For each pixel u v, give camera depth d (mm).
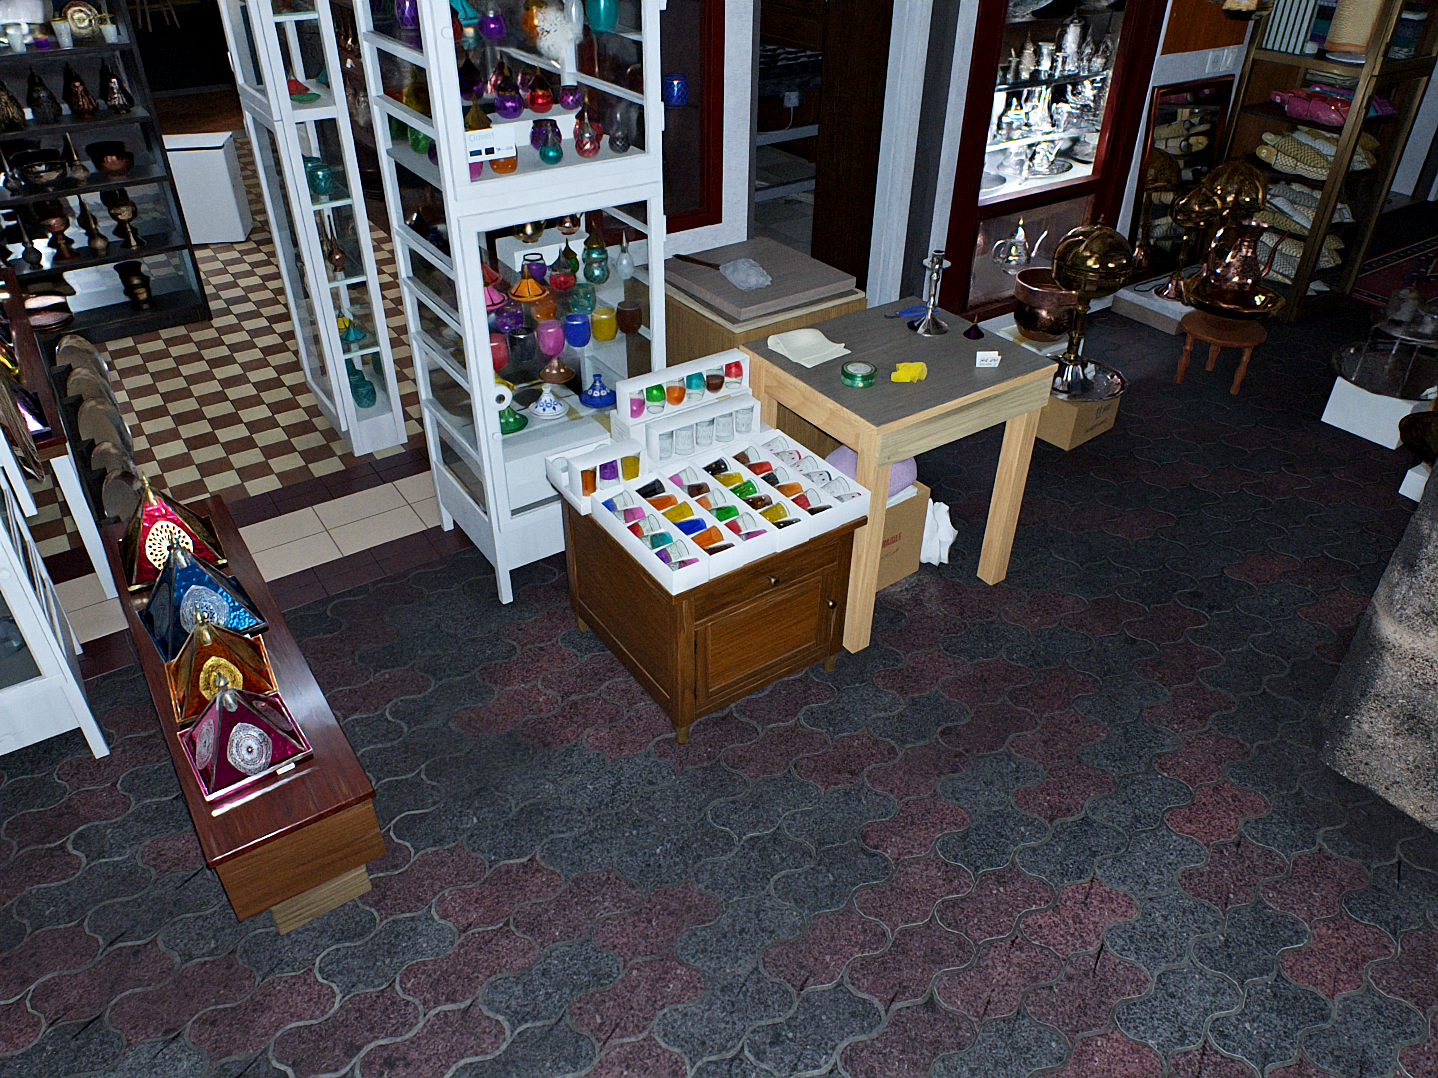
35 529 2969
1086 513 3113
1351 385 3499
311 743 1898
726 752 2297
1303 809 2177
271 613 2205
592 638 2609
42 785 2184
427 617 2670
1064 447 3421
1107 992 1830
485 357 2306
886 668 2533
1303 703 2445
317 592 2739
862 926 1937
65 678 2100
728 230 3093
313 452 3348
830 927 1935
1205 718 2401
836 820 2144
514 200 2186
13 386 2446
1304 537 3023
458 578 2807
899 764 2273
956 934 1927
